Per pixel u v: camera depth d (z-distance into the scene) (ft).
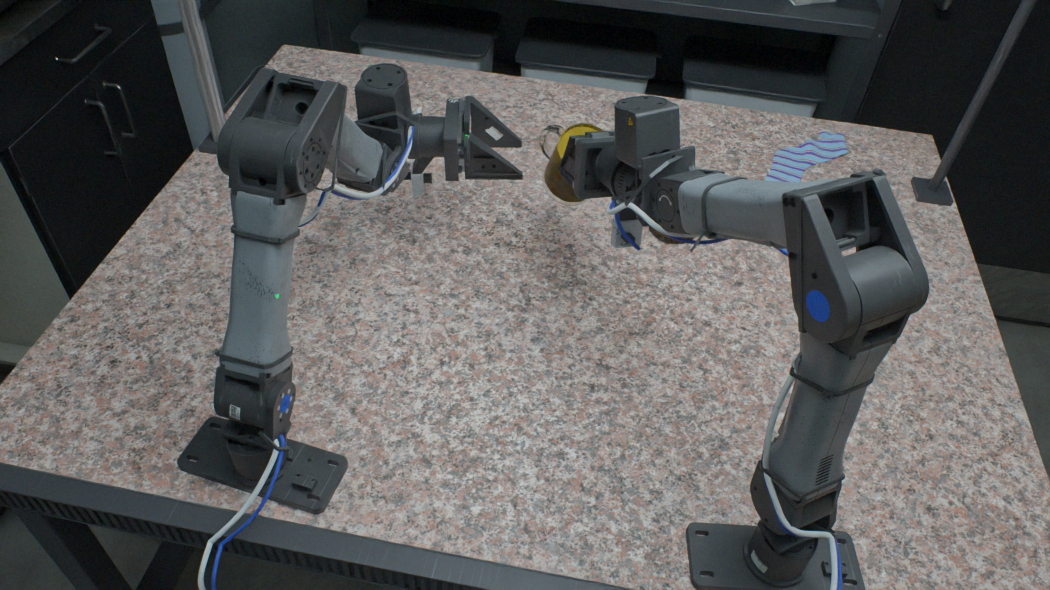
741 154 4.682
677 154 2.813
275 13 7.113
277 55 5.227
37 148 5.048
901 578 2.830
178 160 6.770
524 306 3.702
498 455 3.115
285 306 2.702
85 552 3.701
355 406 3.247
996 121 6.056
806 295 2.078
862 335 2.029
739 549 2.844
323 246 3.924
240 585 5.276
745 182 2.441
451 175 3.511
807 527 2.679
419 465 3.064
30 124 4.954
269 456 2.853
